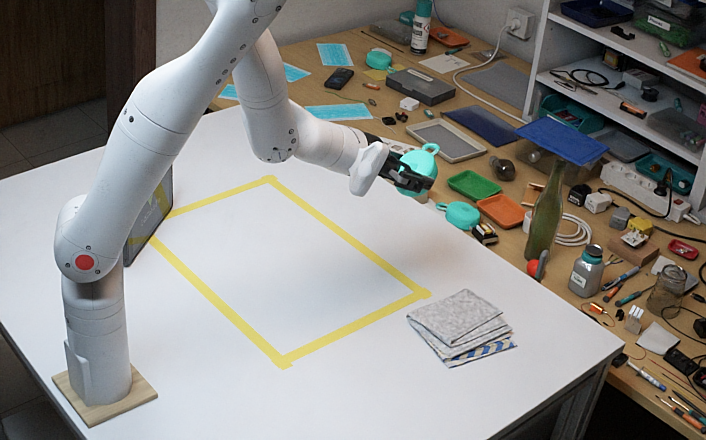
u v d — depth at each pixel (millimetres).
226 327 1548
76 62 3936
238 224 1801
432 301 1657
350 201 1905
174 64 1061
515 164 2423
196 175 1937
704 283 2046
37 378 1421
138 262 1672
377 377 1482
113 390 1345
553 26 2489
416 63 2908
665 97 2528
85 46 3925
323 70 2799
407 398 1447
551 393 1481
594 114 2611
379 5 3179
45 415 2211
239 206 1854
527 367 1530
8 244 1679
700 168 2227
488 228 2083
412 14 3181
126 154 1107
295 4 2914
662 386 1730
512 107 2710
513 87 2817
